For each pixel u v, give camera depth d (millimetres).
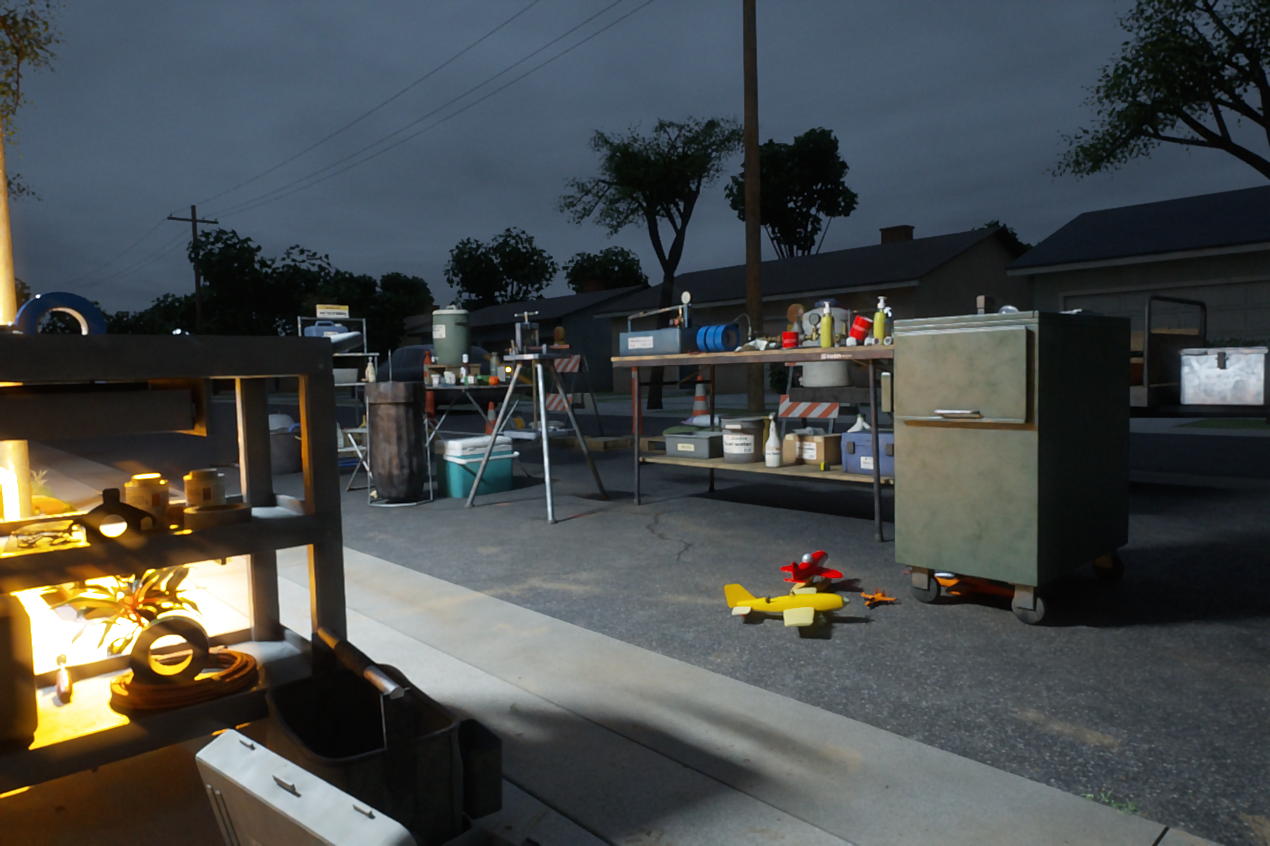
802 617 2383
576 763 1612
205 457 8533
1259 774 1520
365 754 1189
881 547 3495
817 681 2026
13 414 1302
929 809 1437
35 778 1309
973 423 2454
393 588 3039
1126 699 1870
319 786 829
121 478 6836
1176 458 6298
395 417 4925
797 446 4302
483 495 5313
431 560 3473
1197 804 1424
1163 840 1322
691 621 2536
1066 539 2483
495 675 2118
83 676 1708
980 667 2090
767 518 4238
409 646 2356
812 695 1941
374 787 1196
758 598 2770
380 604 2829
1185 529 3697
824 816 1417
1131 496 4619
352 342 1677
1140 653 2160
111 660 1742
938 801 1462
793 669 2111
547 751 1665
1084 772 1545
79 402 1361
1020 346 2317
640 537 3839
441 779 1261
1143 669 2048
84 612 1831
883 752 1649
